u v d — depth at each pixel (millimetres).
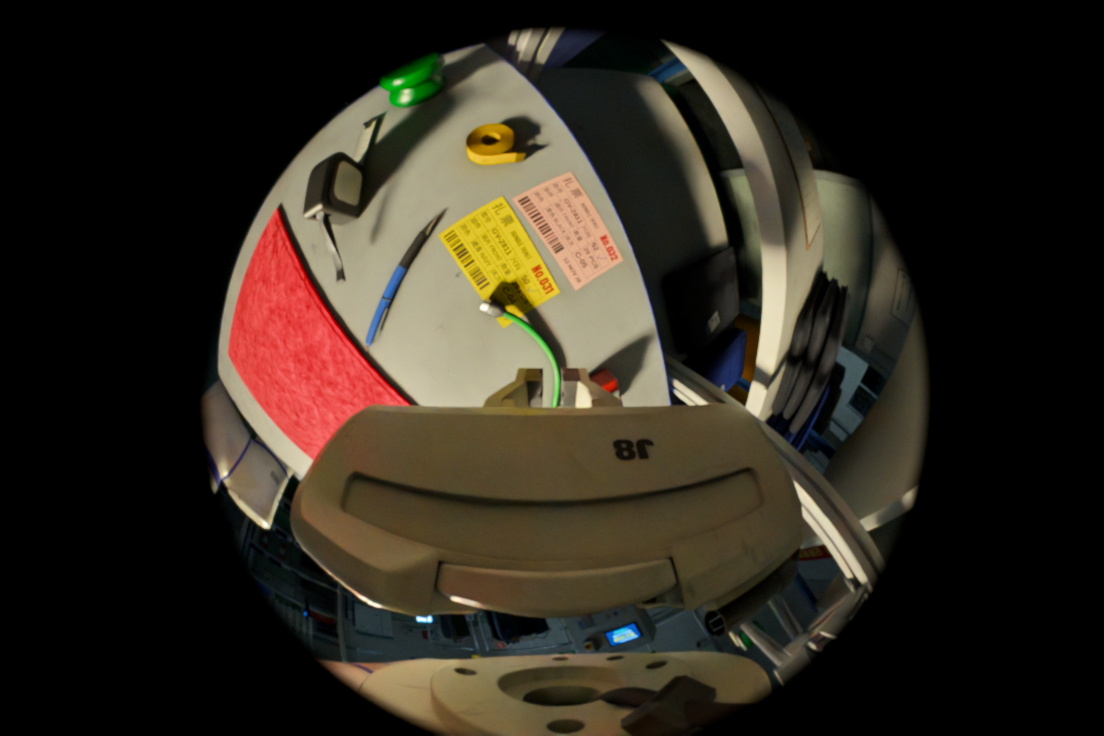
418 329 155
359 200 59
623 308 216
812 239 103
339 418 149
